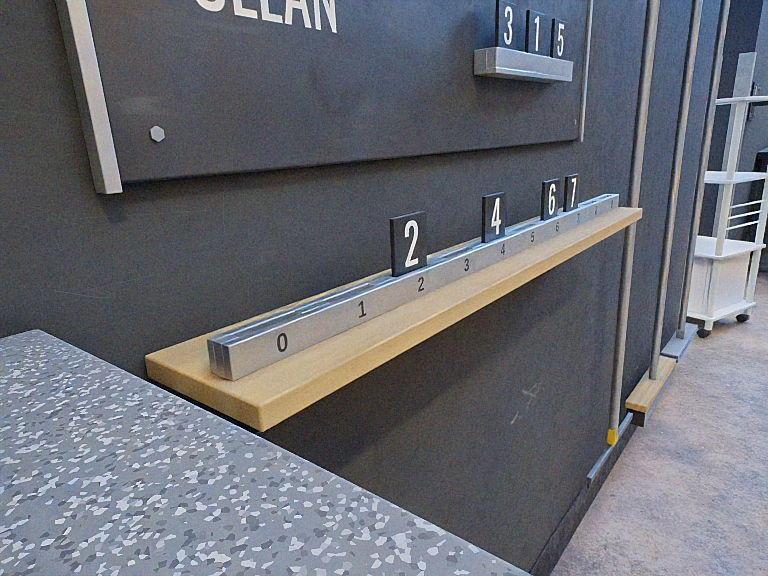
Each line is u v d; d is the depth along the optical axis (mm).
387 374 612
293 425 502
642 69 1082
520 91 749
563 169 954
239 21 383
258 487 163
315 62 444
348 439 571
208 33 366
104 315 349
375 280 449
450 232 677
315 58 443
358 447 588
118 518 153
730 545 1301
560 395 1125
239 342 324
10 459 185
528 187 846
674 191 1471
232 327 420
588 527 1367
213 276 409
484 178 728
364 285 437
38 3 298
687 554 1276
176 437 193
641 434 1762
